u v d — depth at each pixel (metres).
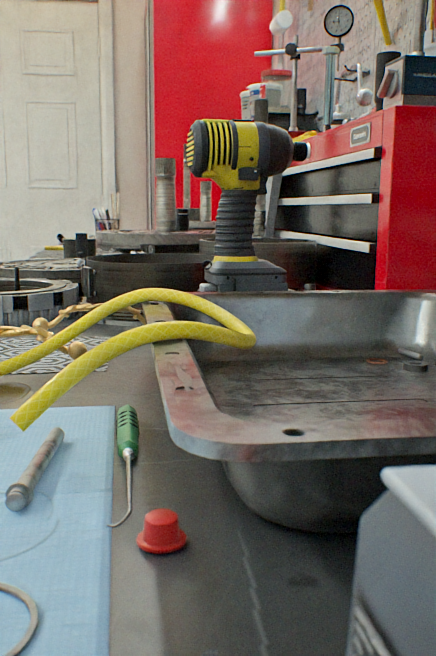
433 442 0.242
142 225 3.474
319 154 1.005
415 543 0.148
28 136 3.312
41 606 0.238
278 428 0.248
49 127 3.316
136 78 3.333
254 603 0.241
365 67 1.539
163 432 0.425
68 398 0.499
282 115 1.889
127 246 1.843
